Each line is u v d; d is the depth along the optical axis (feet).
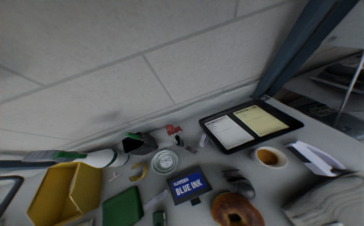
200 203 0.811
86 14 0.419
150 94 0.902
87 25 0.445
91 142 1.175
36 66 0.506
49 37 0.440
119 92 0.784
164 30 0.545
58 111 0.757
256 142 1.002
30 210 0.851
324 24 0.787
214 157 1.013
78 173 0.974
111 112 0.938
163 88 0.890
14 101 0.607
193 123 1.351
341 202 0.608
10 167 0.933
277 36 0.805
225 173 0.812
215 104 1.331
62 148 1.181
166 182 0.965
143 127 1.247
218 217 0.691
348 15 0.674
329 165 0.755
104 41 0.507
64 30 0.436
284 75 1.237
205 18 0.557
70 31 0.444
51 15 0.394
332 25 0.759
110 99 0.812
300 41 0.734
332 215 0.563
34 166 1.059
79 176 0.974
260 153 0.858
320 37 0.839
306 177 0.770
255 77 1.194
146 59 0.641
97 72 0.616
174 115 1.237
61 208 1.001
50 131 0.900
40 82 0.568
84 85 0.657
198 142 1.157
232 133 1.115
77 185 0.921
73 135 1.045
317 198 0.632
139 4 0.441
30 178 1.372
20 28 0.397
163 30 0.544
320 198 0.633
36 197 0.915
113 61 0.593
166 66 0.724
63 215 0.971
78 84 0.640
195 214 0.776
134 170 1.114
